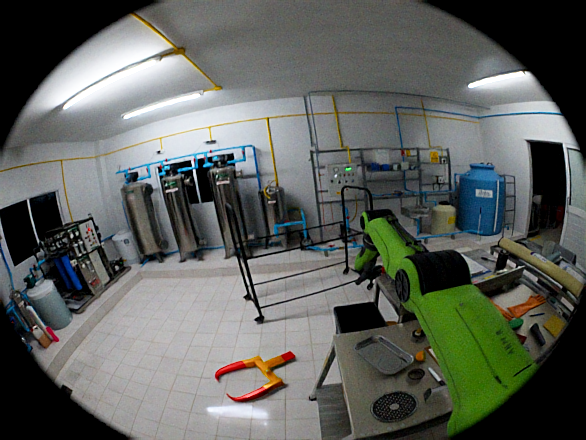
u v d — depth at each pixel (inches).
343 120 135.43
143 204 127.19
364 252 23.96
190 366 58.91
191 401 43.14
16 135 38.67
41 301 52.92
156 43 37.20
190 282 120.90
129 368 52.93
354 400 21.78
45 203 86.18
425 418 14.69
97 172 136.33
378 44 53.00
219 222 130.44
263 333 76.87
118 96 67.82
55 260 76.32
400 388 22.10
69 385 30.44
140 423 27.95
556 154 114.07
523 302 29.94
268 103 131.25
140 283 120.94
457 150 140.14
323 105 132.00
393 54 60.35
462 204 131.95
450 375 5.34
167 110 112.83
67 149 99.76
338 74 89.41
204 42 45.49
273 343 71.03
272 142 140.19
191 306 96.77
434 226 133.32
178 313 90.95
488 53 33.72
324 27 43.16
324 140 140.02
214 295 106.16
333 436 26.04
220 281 120.43
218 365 60.29
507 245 46.75
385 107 131.56
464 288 8.61
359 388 23.93
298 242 153.61
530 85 40.84
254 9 30.35
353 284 104.79
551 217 140.44
